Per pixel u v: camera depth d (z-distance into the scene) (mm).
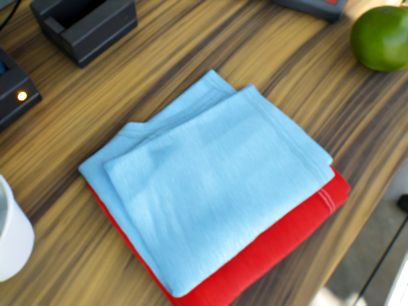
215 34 486
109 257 344
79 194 378
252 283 327
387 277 1007
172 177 358
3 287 335
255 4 513
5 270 312
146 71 459
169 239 325
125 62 468
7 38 500
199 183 353
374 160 383
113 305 323
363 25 409
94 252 347
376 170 377
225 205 338
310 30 482
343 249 339
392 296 814
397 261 1027
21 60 478
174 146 378
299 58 459
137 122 420
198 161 365
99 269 339
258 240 328
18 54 484
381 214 1097
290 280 327
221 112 403
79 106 436
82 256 346
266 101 407
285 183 348
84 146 407
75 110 433
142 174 361
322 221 347
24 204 375
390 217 1091
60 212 369
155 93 441
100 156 387
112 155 387
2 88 395
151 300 324
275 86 438
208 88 433
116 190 349
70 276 337
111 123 421
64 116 429
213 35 486
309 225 339
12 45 493
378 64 410
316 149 367
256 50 469
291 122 388
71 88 450
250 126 385
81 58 449
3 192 333
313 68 449
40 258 347
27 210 372
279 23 491
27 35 501
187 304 305
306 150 365
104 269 339
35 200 377
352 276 1012
